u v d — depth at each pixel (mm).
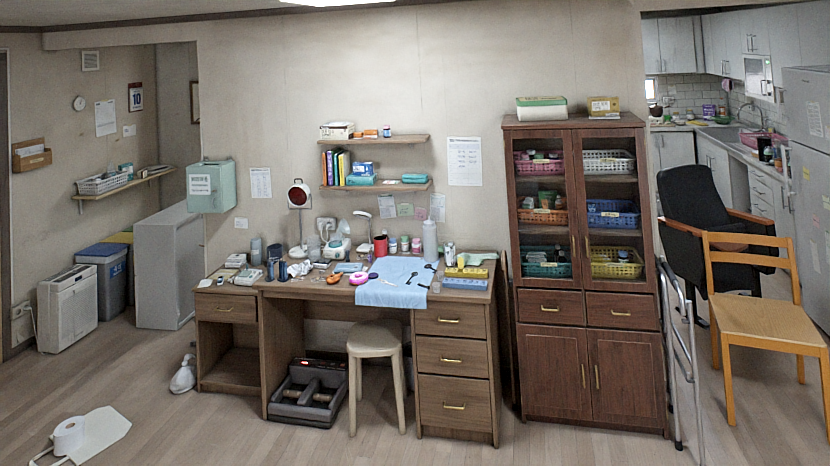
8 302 3403
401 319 3036
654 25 6127
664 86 6366
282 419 2661
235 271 3141
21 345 3467
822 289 3106
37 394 3008
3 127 3452
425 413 2501
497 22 3020
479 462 2347
